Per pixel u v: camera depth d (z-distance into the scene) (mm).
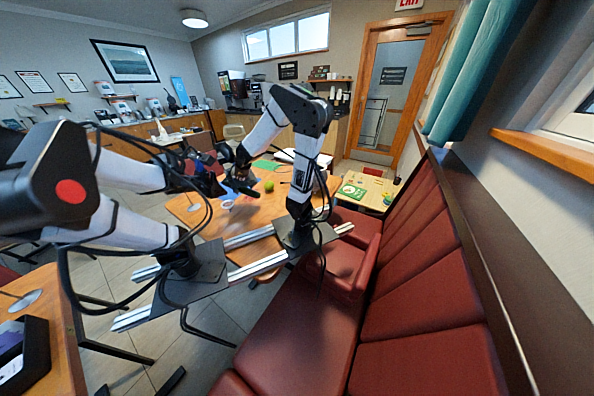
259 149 408
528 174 266
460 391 164
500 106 402
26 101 1979
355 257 704
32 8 1748
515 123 347
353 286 507
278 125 334
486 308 171
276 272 453
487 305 171
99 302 762
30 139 121
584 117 230
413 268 411
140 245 246
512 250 213
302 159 356
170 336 840
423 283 336
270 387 426
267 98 2914
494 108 427
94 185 159
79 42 2201
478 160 439
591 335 125
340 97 2448
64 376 253
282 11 2228
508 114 362
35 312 337
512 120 347
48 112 2181
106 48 2461
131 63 2800
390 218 892
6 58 1737
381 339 411
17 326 277
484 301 177
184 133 2193
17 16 1696
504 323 145
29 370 231
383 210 1044
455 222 300
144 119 2864
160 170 322
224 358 770
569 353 117
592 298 142
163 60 3208
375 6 1709
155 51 3040
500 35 285
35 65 1943
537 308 149
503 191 314
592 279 146
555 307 148
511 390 116
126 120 2705
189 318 922
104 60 2488
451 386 176
